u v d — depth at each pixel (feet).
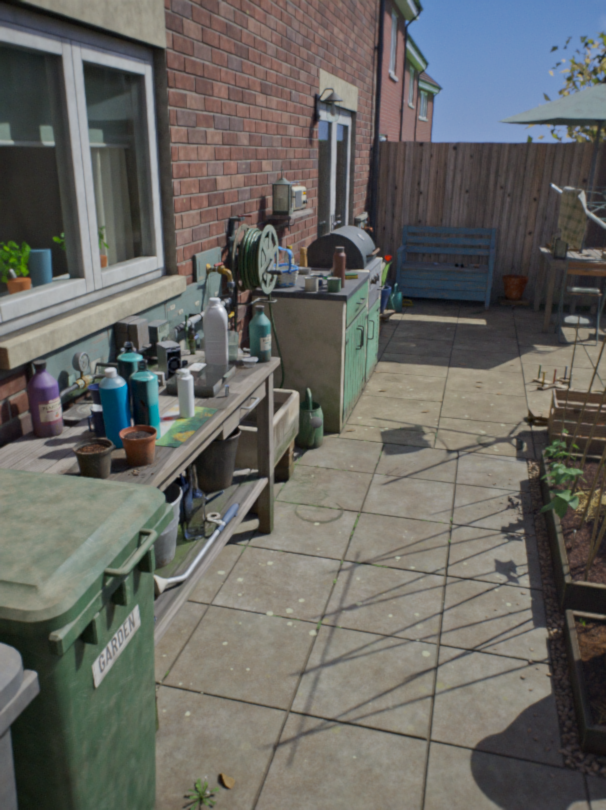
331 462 13.016
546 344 21.286
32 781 4.344
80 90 7.810
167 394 8.252
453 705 7.300
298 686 7.555
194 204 10.809
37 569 4.001
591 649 7.774
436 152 26.264
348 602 8.967
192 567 7.800
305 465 12.895
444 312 25.455
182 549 8.324
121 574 4.178
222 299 12.412
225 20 11.348
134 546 4.580
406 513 11.196
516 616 8.719
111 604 4.558
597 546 8.846
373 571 9.637
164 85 9.555
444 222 27.033
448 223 27.032
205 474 9.564
